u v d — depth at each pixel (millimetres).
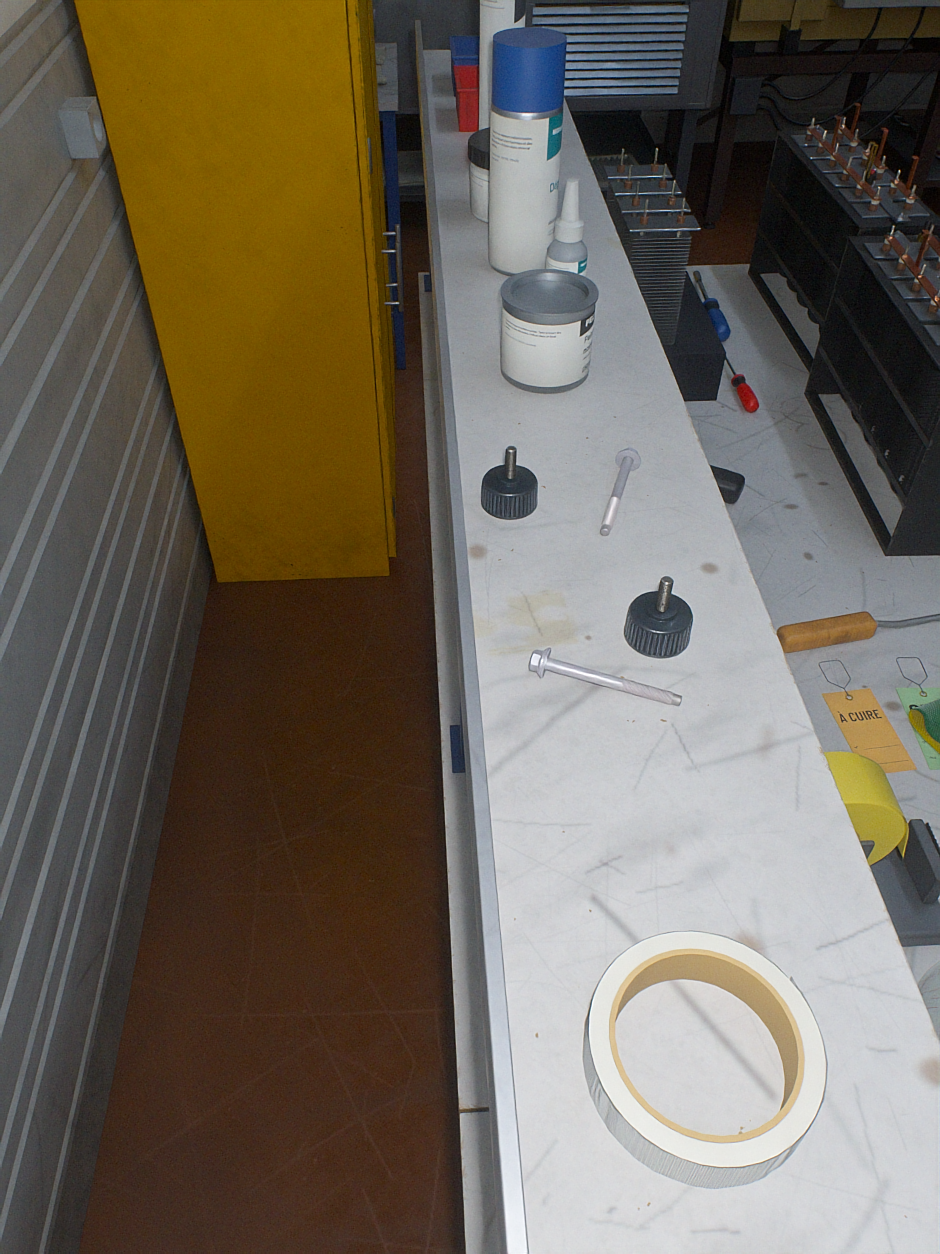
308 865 1873
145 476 1918
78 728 1499
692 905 477
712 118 4589
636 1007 441
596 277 960
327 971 1723
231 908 1809
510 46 823
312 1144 1523
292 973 1720
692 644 603
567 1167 395
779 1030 424
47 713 1381
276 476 2228
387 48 2948
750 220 4024
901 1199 387
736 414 1444
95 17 1580
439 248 913
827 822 512
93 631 1584
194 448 2162
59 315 1493
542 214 919
